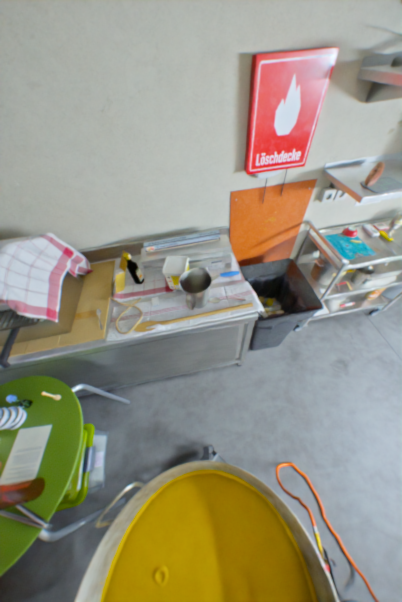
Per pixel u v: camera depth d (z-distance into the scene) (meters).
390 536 1.125
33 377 1.058
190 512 0.776
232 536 0.733
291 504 1.221
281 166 1.040
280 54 0.728
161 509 0.785
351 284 1.570
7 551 0.694
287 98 0.829
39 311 0.774
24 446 0.875
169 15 0.652
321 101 0.859
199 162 1.003
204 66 0.754
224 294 1.096
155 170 0.994
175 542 0.732
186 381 1.690
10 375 1.094
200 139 0.929
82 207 1.065
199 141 0.935
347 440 1.394
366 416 1.473
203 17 0.667
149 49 0.698
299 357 1.762
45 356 0.937
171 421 1.520
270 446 1.397
